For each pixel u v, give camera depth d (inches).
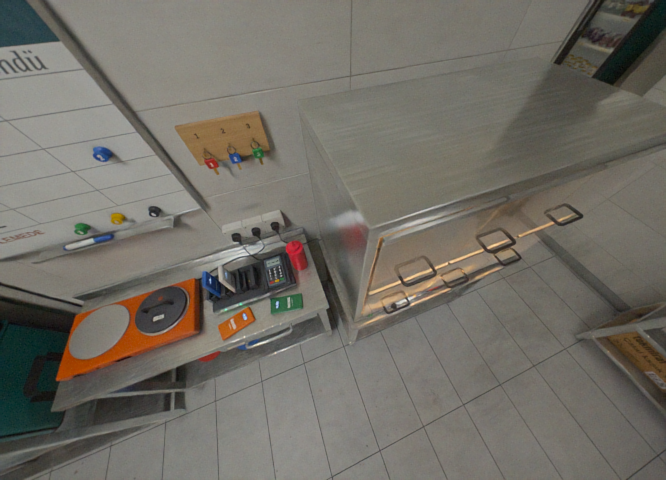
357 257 18.90
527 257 77.62
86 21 15.62
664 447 49.41
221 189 30.27
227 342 32.66
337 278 39.23
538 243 80.95
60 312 35.37
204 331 33.58
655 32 104.24
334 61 23.11
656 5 92.17
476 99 23.01
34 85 16.73
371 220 13.77
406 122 20.49
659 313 50.73
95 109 19.00
